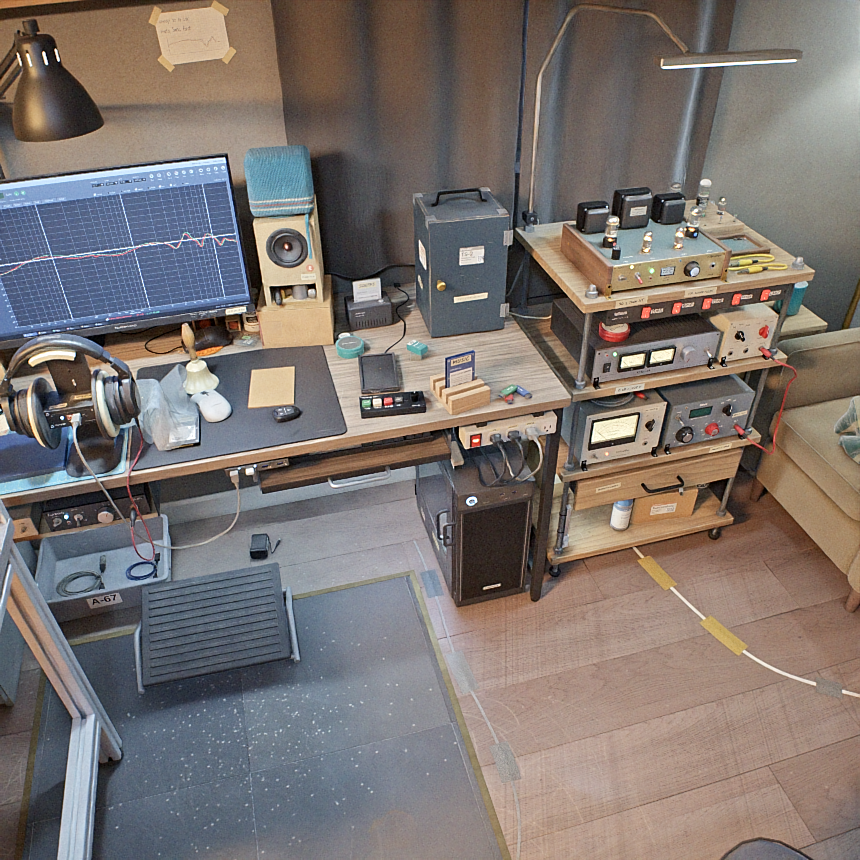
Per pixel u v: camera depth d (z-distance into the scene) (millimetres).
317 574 2212
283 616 1993
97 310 1626
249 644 1940
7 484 1434
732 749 1747
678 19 1766
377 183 1840
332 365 1754
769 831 1591
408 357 1775
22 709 1862
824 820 1604
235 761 1751
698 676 1909
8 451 1496
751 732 1780
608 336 1742
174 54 1598
